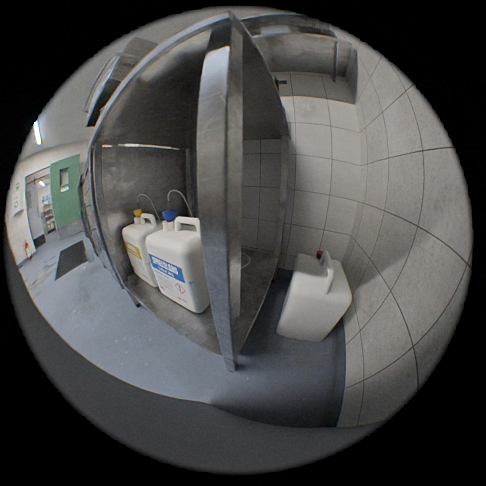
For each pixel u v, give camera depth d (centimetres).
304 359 38.9
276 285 86.1
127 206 55.3
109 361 25.7
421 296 8.5
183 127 42.3
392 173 21.9
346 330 38.5
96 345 28.9
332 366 31.7
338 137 45.6
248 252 86.8
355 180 50.7
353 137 41.3
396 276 20.0
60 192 118.7
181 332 35.5
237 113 10.0
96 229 45.4
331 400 17.0
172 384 28.1
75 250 110.4
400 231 20.7
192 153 80.4
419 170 9.0
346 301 33.6
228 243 13.9
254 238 89.6
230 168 11.3
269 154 65.9
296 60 22.9
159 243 37.0
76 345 20.4
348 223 60.6
